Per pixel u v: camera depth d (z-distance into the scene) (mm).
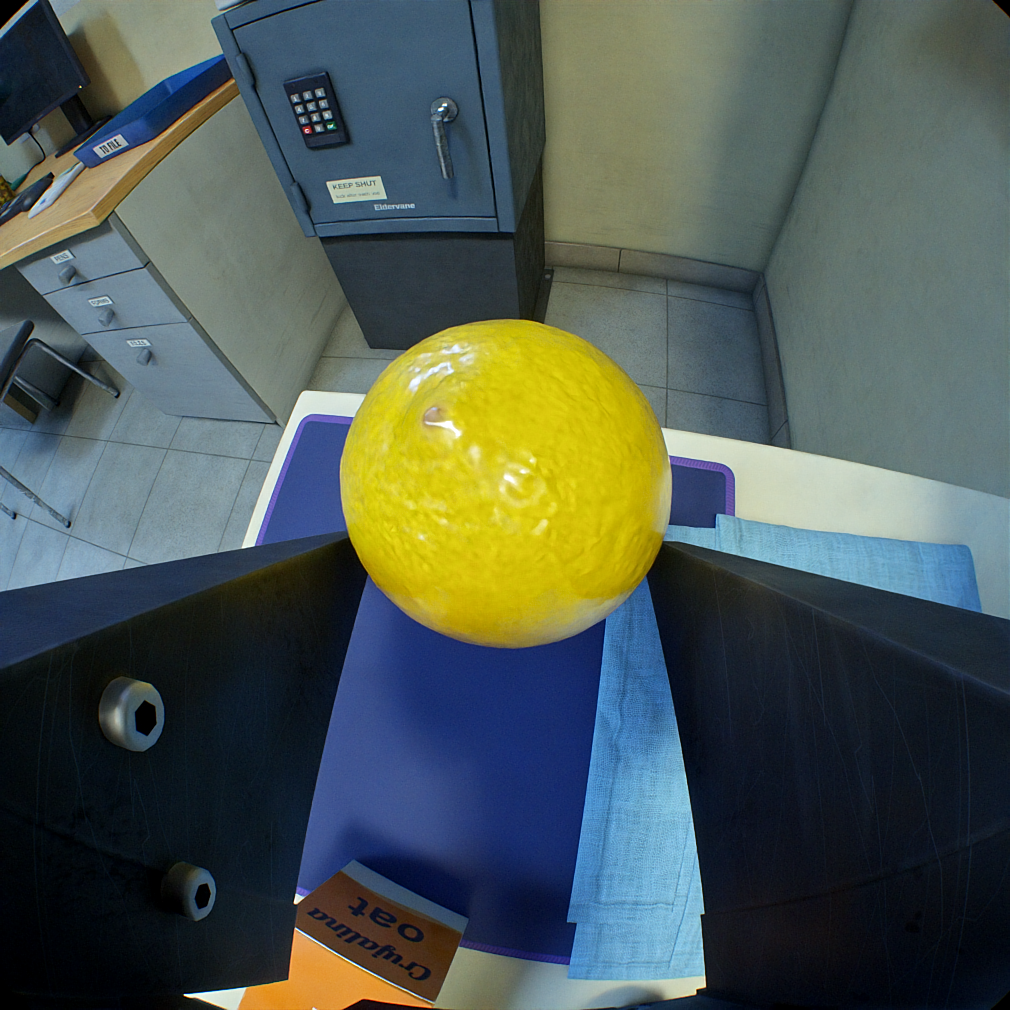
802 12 473
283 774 58
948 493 195
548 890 146
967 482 380
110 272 599
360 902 125
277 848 52
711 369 1113
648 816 153
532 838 155
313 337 1170
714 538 192
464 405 63
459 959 138
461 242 845
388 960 98
